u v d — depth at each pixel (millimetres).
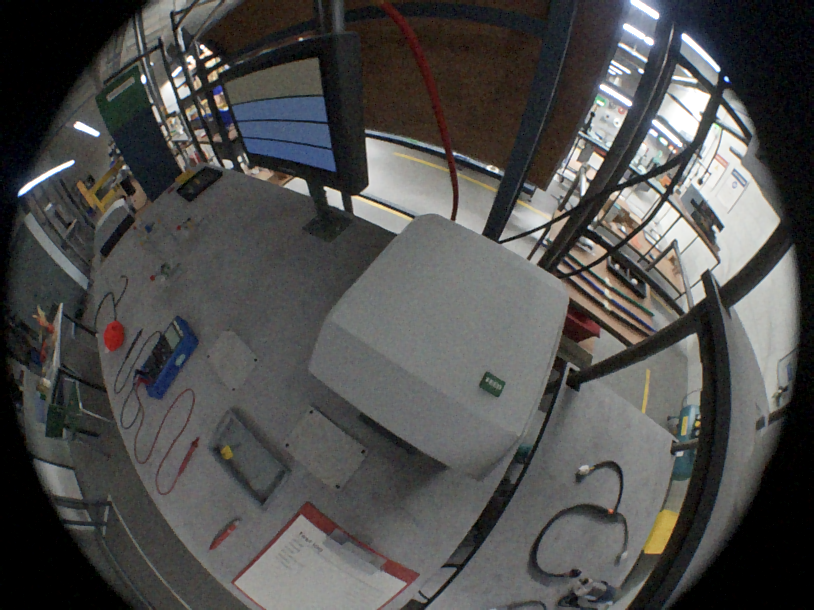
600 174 285
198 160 2351
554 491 297
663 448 291
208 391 361
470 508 292
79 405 526
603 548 207
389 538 268
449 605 196
